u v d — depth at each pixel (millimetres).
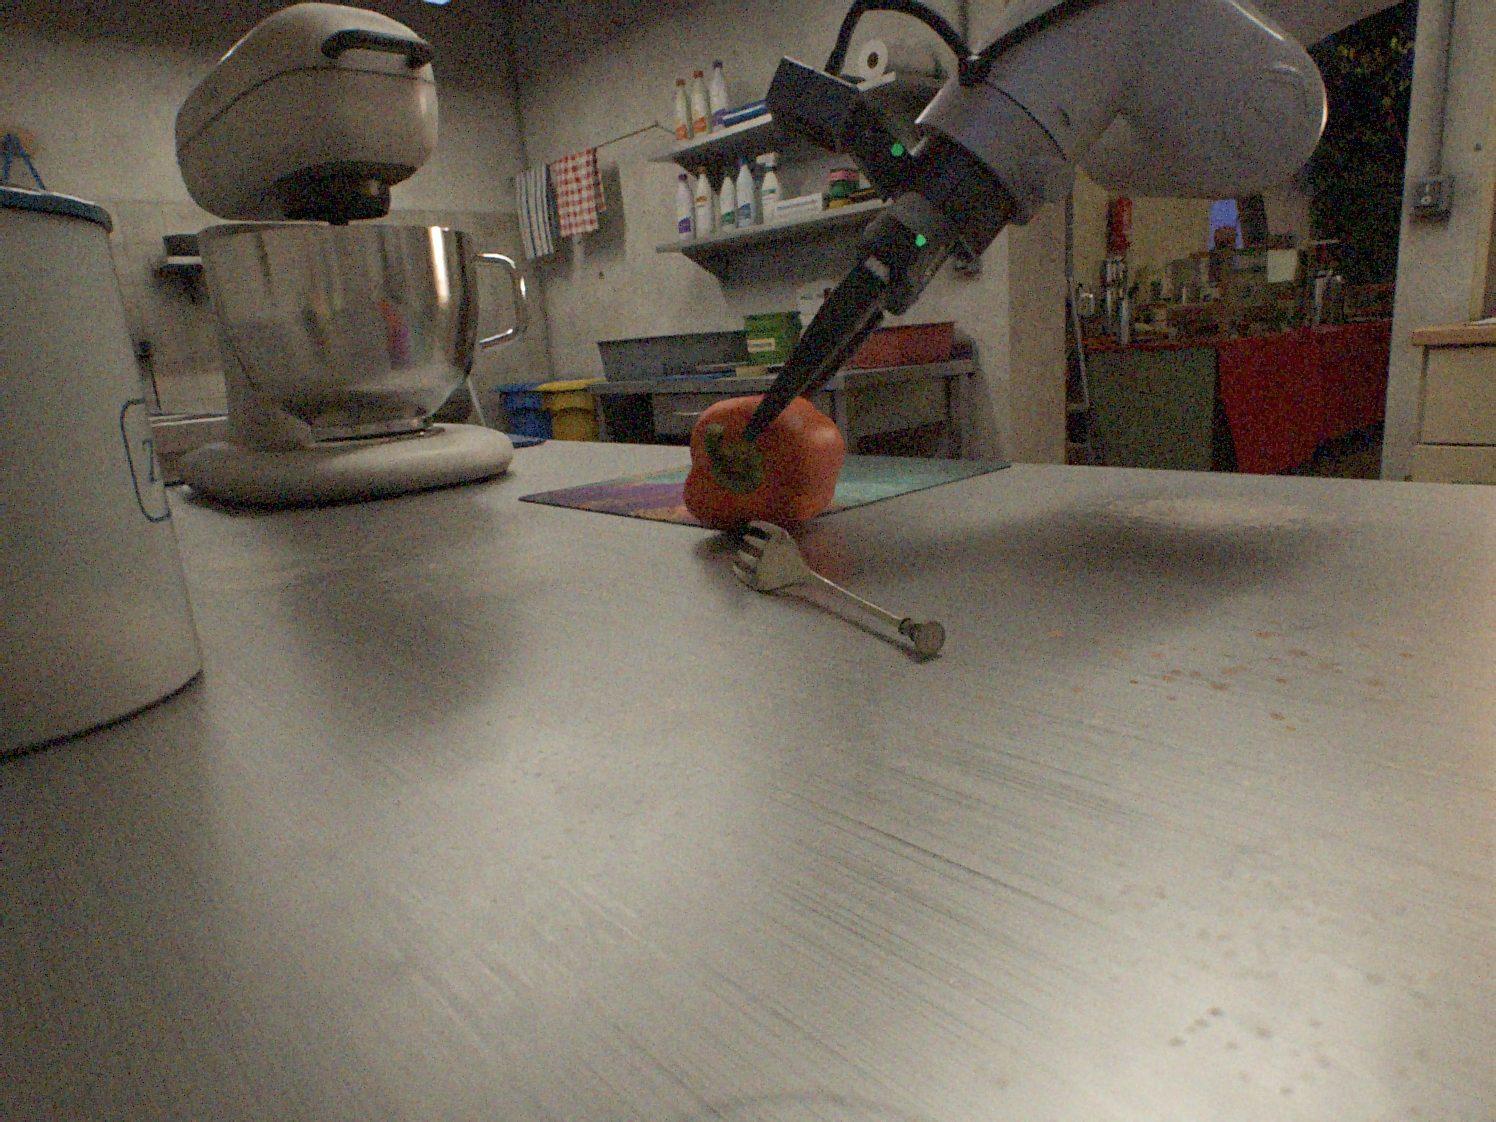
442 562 488
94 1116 133
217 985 160
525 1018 146
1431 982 139
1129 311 4471
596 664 309
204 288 3768
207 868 199
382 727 270
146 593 298
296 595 441
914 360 2845
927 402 2928
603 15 3949
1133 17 419
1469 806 184
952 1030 137
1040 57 424
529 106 4497
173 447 1576
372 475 725
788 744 237
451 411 4145
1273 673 258
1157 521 453
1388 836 177
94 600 280
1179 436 4363
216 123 752
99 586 282
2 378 257
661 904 173
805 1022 141
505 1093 131
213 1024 150
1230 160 437
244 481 739
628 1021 144
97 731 284
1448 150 1994
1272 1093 121
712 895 175
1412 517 421
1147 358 4396
